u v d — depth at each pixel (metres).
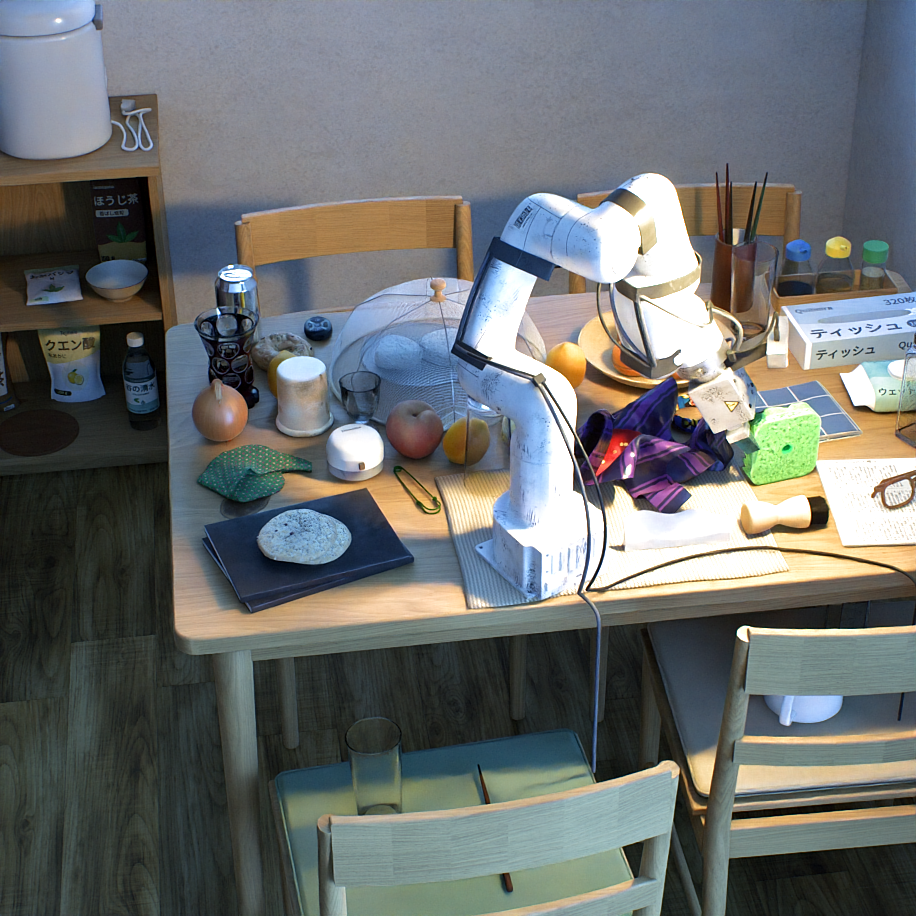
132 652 3.450
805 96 4.019
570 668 3.404
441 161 3.981
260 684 3.374
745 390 2.563
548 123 3.968
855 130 4.064
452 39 3.835
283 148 3.913
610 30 3.873
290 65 3.816
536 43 3.866
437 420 2.677
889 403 2.775
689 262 2.411
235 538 2.520
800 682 2.288
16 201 3.868
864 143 4.015
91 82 3.496
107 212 3.810
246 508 2.608
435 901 2.357
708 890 2.552
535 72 3.901
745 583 2.462
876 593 2.578
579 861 2.414
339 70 3.837
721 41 3.922
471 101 3.916
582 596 2.417
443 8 3.796
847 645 2.256
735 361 2.533
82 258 3.917
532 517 2.425
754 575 2.473
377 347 2.886
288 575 2.453
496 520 2.447
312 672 3.400
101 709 3.322
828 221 4.196
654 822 2.094
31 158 3.529
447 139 3.955
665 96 3.972
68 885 2.980
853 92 4.030
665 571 2.479
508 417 2.383
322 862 2.040
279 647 2.480
